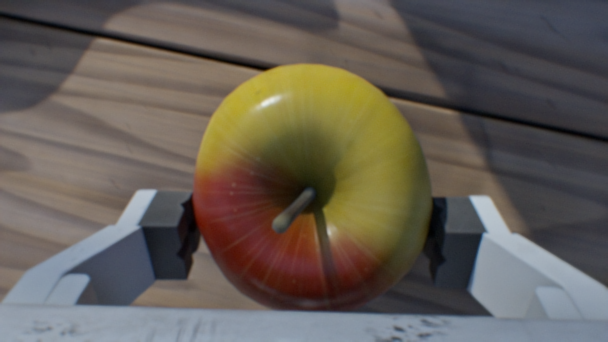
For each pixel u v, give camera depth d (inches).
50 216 6.20
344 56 5.65
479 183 5.59
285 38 5.71
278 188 3.76
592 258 5.51
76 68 6.02
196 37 5.83
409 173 3.57
